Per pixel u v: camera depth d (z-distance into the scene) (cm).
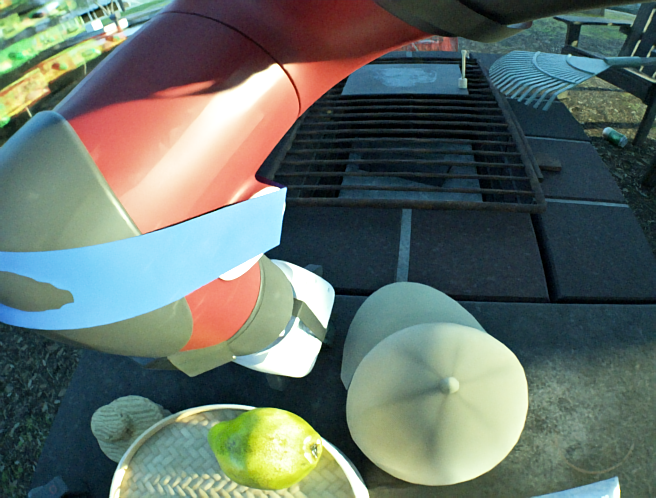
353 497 22.2
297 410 36.6
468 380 27.1
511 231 50.2
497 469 28.8
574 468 26.9
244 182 13.7
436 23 8.0
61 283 8.3
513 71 76.3
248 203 13.0
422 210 55.6
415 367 28.7
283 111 13.3
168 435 26.9
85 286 8.7
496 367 27.9
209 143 11.0
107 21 1571.5
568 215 50.5
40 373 96.6
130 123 9.4
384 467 29.5
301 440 21.2
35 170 7.9
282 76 12.3
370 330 39.8
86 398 39.4
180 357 16.5
